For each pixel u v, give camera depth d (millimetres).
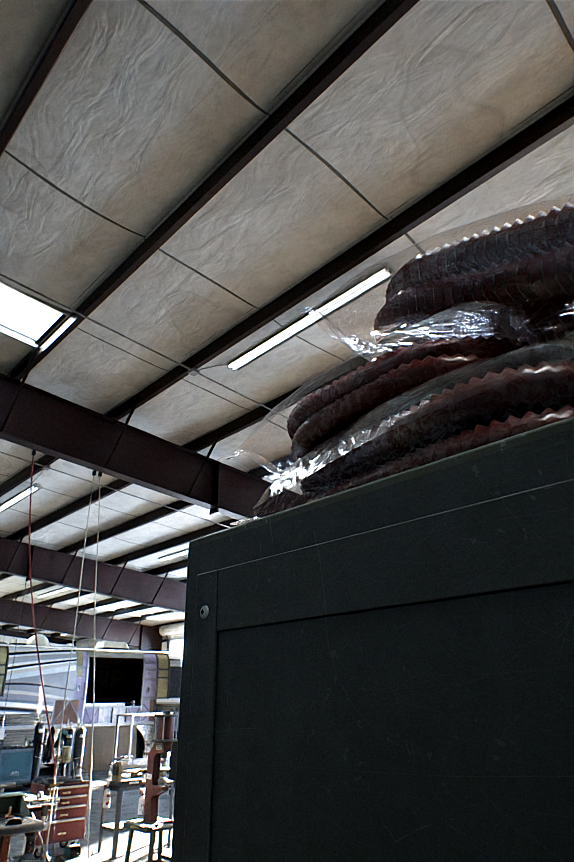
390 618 326
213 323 6925
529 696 262
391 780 300
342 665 342
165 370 7899
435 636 303
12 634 28175
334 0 3871
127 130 4752
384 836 294
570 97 4368
